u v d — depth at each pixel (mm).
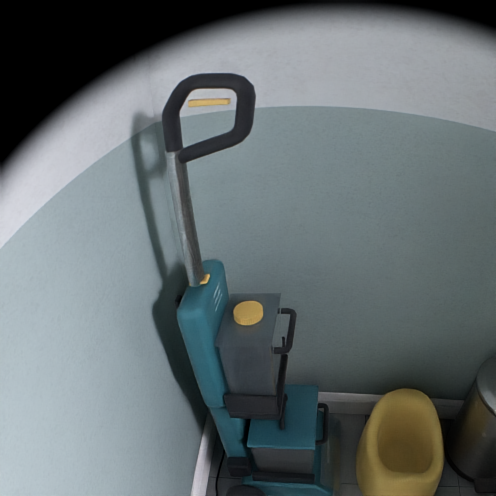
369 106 534
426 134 582
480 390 1024
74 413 498
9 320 318
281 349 757
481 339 1082
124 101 388
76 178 366
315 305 996
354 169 664
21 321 343
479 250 823
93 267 487
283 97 513
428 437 1218
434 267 879
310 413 1059
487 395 1008
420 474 1103
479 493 1266
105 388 590
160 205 672
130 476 707
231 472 1113
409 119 555
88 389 534
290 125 571
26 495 380
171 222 748
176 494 978
